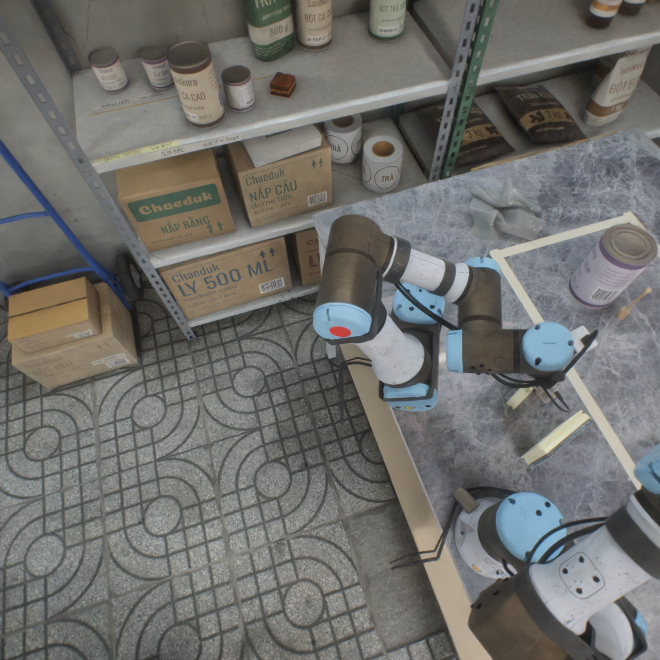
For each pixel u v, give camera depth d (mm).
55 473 1687
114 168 1156
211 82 1098
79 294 1635
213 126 1182
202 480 1663
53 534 1589
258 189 1406
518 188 1198
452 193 1195
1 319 2008
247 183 1373
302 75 1279
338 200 1592
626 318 1009
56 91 1375
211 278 1667
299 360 1879
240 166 1342
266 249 1639
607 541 399
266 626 1446
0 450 1733
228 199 1606
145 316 1997
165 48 1221
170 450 1717
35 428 1770
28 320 1589
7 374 1882
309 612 1461
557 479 852
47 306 1614
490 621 427
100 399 1820
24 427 1773
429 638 1421
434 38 1359
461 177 1222
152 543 1568
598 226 1131
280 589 1493
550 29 1354
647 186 1190
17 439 1751
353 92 1239
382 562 1523
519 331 634
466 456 876
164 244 1490
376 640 1422
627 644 546
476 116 1652
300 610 1464
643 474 384
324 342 1915
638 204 1162
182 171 1338
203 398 1811
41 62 1300
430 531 1356
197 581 1510
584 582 401
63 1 1198
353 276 591
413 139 1728
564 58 1295
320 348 1903
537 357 595
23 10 1189
